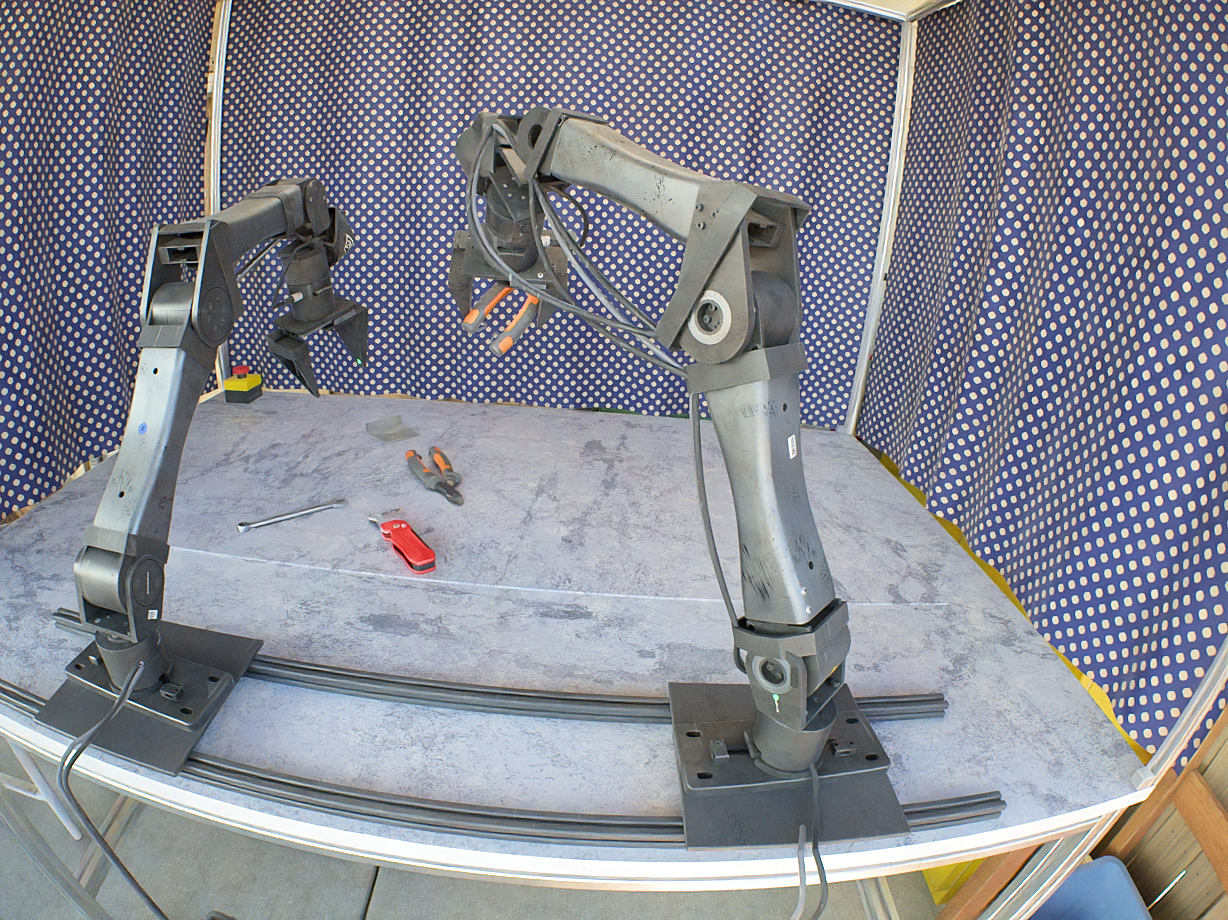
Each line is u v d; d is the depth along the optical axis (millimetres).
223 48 1052
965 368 957
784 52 1137
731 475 439
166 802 428
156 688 452
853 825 422
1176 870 764
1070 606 658
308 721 506
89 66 701
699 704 551
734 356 406
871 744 493
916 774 498
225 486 907
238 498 876
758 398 410
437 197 1244
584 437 1251
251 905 937
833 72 1154
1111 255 616
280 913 941
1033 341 786
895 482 1170
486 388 1403
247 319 1354
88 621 426
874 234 1273
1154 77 469
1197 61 383
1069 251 699
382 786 454
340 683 538
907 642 692
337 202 1239
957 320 1023
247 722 488
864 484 1148
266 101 1138
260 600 660
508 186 558
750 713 543
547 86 1156
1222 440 448
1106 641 595
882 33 1102
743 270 381
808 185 1245
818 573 445
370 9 1069
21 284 678
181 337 479
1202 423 476
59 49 610
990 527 878
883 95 1156
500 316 1352
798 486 448
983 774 491
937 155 1074
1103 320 639
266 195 609
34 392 745
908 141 1171
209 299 504
